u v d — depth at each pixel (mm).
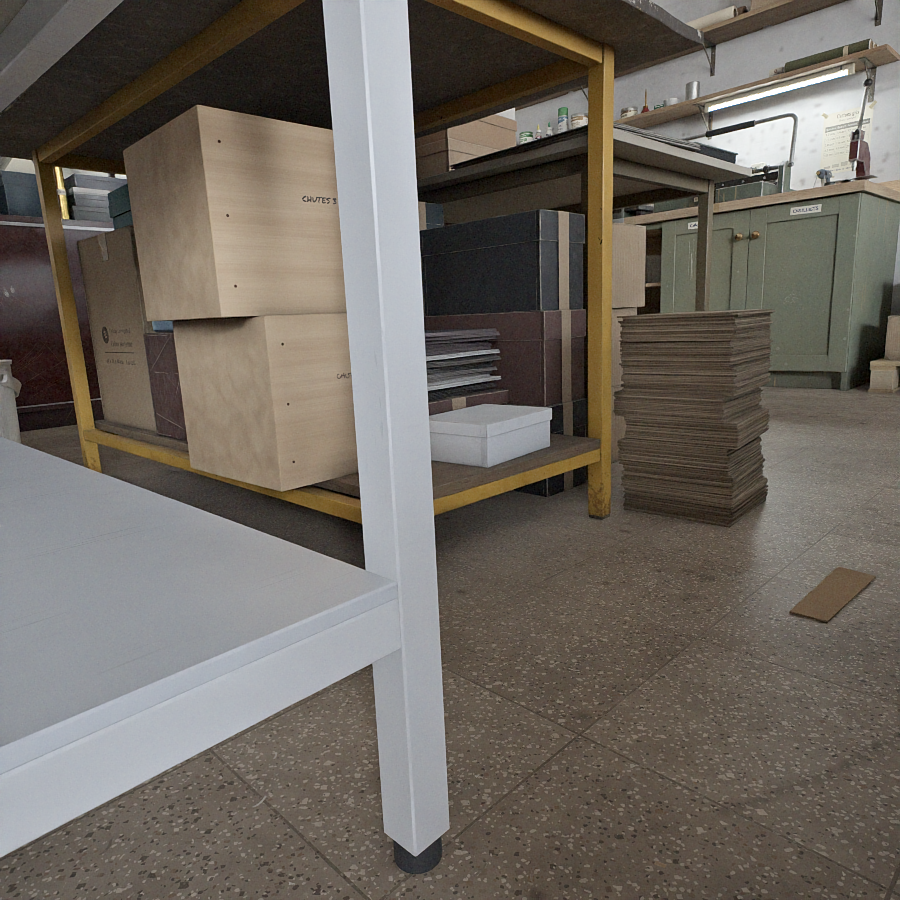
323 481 1036
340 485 1004
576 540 1169
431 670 468
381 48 382
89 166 1702
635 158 1517
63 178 2769
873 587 934
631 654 779
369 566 456
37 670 344
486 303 1468
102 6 643
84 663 348
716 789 560
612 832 519
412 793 468
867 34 3157
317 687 397
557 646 804
